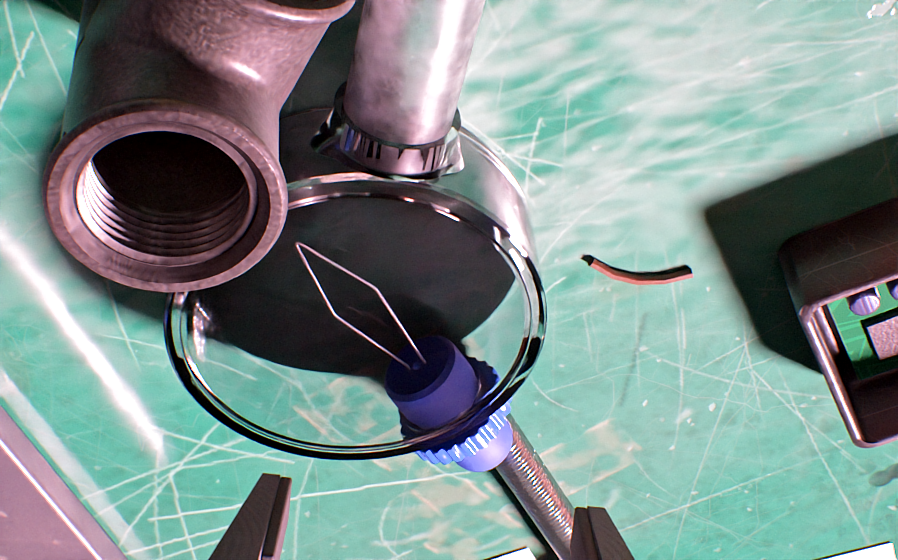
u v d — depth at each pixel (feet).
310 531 1.590
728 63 1.259
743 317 1.440
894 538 1.661
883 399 1.459
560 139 1.296
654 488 1.584
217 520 1.570
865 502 1.620
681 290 1.413
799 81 1.275
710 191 1.342
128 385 1.442
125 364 1.425
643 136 1.300
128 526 1.567
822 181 1.344
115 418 1.468
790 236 1.381
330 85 1.247
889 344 1.430
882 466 1.586
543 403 1.494
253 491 0.866
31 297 1.367
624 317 1.430
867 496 1.614
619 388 1.488
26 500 1.474
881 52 1.263
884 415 1.447
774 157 1.324
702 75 1.265
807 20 1.238
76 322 1.389
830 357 1.404
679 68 1.259
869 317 1.415
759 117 1.296
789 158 1.325
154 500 1.545
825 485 1.599
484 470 1.430
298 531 1.589
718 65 1.260
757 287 1.417
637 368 1.473
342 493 1.557
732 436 1.542
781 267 1.377
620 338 1.447
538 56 1.243
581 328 1.435
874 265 1.314
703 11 1.226
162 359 1.424
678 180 1.332
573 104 1.275
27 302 1.370
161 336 1.406
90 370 1.427
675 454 1.553
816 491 1.604
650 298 1.417
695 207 1.353
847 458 1.574
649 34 1.237
